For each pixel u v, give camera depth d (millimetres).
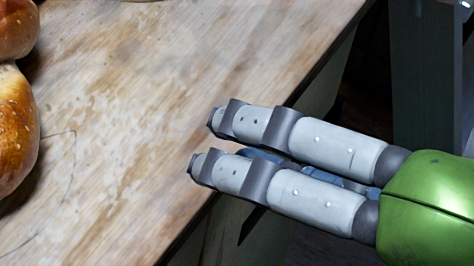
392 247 462
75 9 770
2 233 661
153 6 780
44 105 719
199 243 773
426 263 457
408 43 1028
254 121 509
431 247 451
